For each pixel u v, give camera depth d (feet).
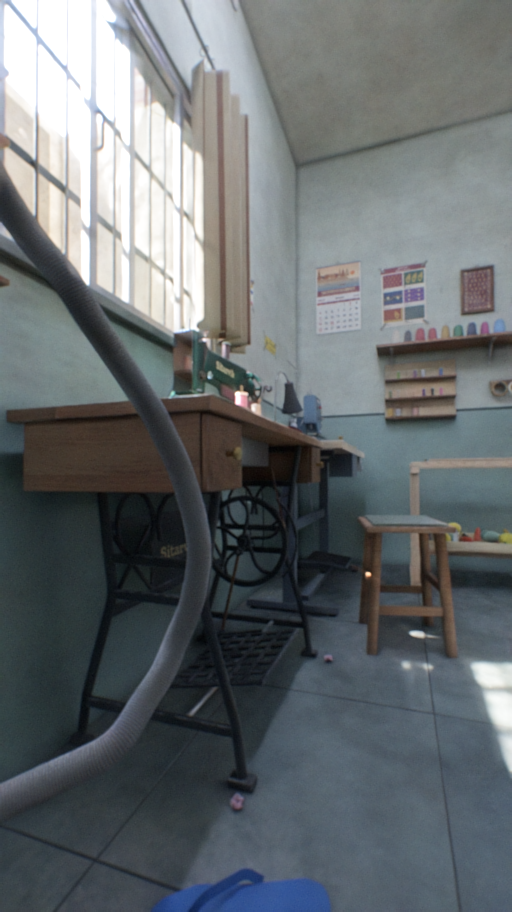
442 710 3.276
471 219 8.234
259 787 2.474
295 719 3.164
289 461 4.423
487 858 2.009
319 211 9.238
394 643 4.586
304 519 6.455
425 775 2.567
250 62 6.605
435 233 8.448
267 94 7.442
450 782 2.508
